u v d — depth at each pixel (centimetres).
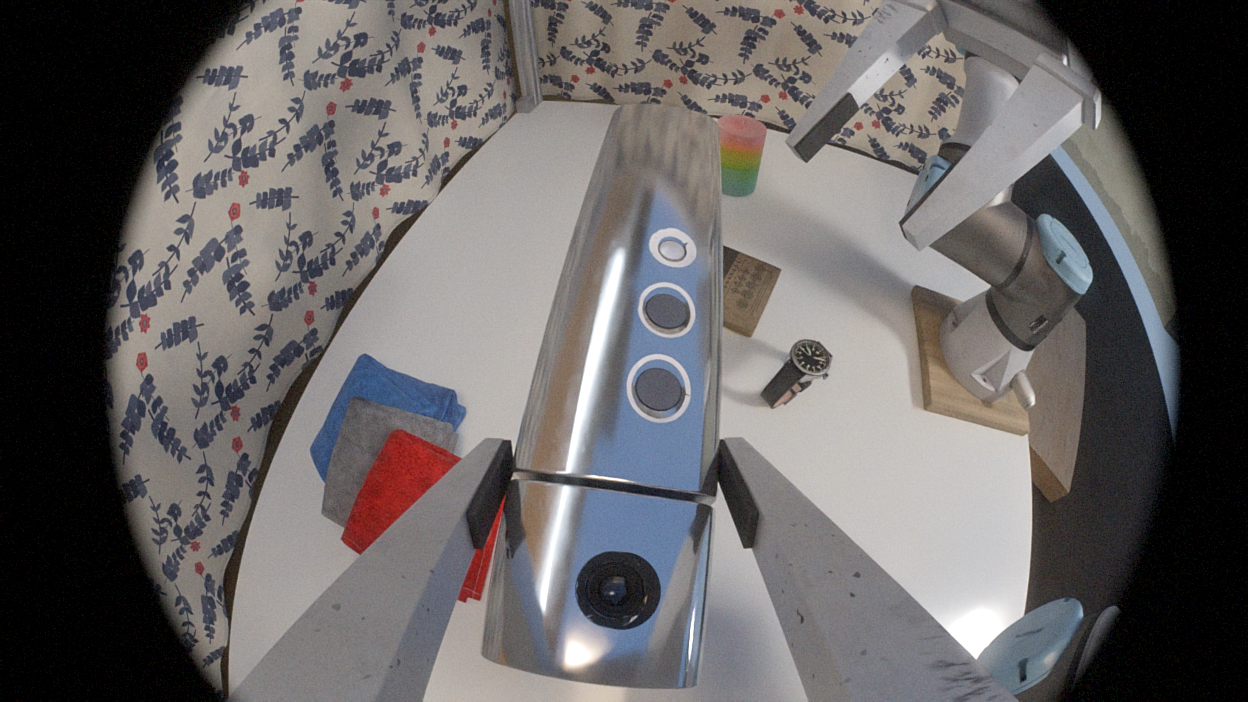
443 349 43.6
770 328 45.2
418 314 46.1
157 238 15.8
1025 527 32.1
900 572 31.7
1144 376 134.0
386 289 48.3
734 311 44.3
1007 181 8.2
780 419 39.8
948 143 29.4
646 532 8.4
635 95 70.2
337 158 38.2
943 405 38.6
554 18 59.1
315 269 40.4
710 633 30.0
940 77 47.9
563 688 27.4
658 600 7.7
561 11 57.3
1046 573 90.2
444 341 44.2
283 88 24.5
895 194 60.2
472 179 59.7
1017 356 33.4
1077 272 22.5
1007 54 7.9
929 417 39.7
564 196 56.6
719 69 62.0
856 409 40.3
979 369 37.2
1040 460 103.8
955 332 39.8
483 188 58.3
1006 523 32.7
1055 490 100.6
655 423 9.5
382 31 33.1
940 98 51.0
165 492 18.9
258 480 41.0
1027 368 122.4
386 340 44.3
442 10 41.6
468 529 7.4
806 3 46.7
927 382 40.4
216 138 18.7
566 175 59.3
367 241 47.9
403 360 42.9
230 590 31.4
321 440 35.0
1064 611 11.8
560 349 10.4
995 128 7.9
